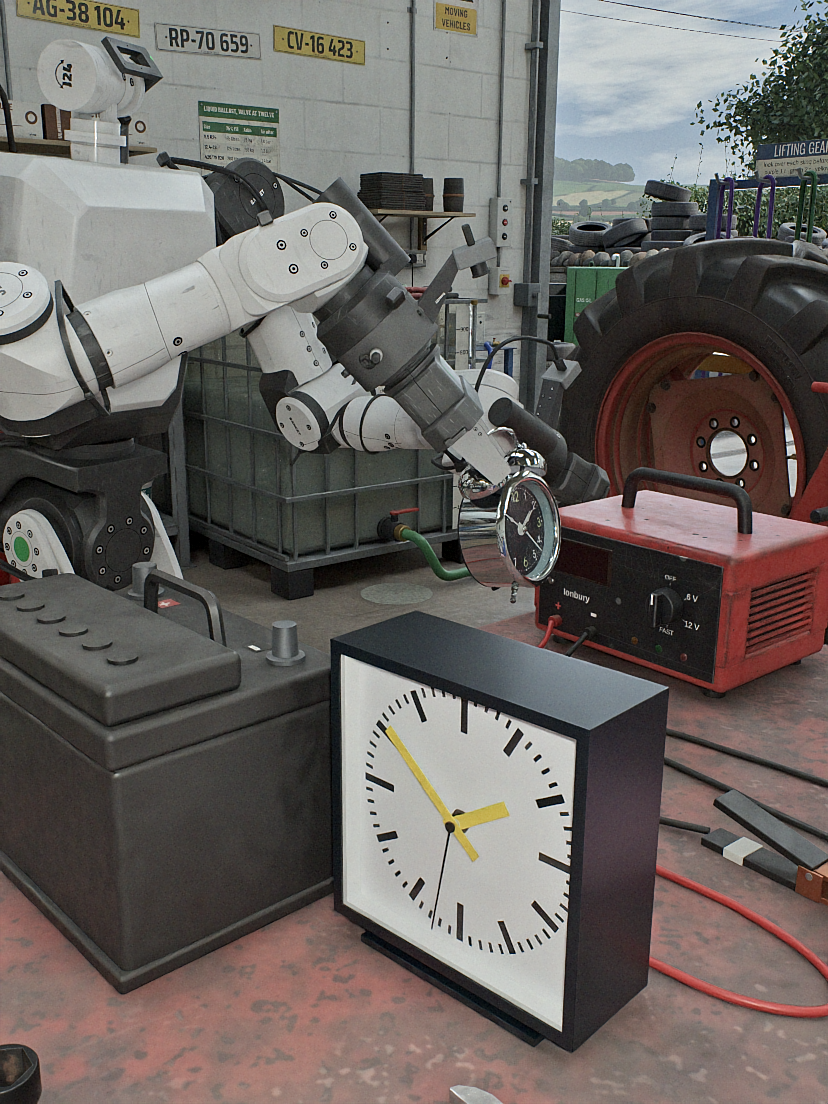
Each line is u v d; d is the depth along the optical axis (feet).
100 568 4.076
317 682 2.219
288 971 2.121
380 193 16.965
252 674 2.191
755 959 2.169
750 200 54.807
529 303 20.088
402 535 14.178
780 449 10.095
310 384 4.589
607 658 3.793
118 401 3.820
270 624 12.815
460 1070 1.867
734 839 2.575
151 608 2.528
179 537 14.957
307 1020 1.986
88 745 1.970
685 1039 1.945
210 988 2.071
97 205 3.498
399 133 18.025
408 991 2.066
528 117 19.649
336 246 2.915
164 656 2.068
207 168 4.143
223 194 4.166
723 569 3.282
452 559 15.529
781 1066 1.883
